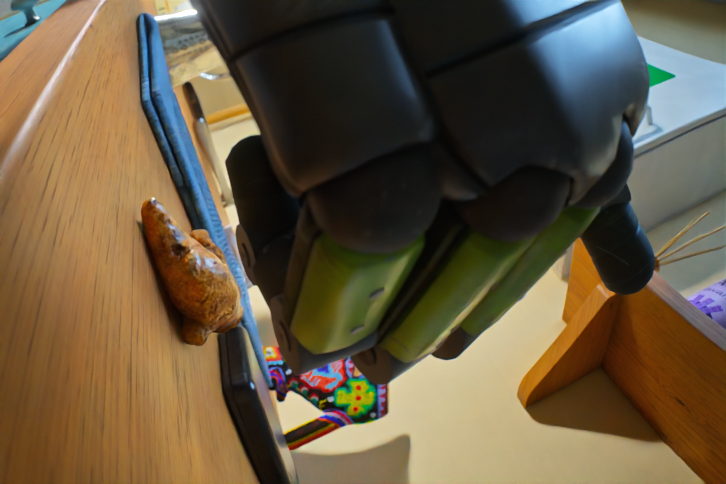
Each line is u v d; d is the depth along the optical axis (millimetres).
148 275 171
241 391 236
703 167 571
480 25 51
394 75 50
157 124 291
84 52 178
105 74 206
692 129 541
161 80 322
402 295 77
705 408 323
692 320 328
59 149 120
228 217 926
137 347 130
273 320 89
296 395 609
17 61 182
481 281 63
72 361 88
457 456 464
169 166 311
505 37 51
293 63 52
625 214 98
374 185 51
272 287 88
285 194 96
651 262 96
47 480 62
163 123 296
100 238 131
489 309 87
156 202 182
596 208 68
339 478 491
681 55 679
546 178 53
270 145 57
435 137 53
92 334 102
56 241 100
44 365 76
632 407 418
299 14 52
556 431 437
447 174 55
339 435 540
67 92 142
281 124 54
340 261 57
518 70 50
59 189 112
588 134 52
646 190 569
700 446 336
